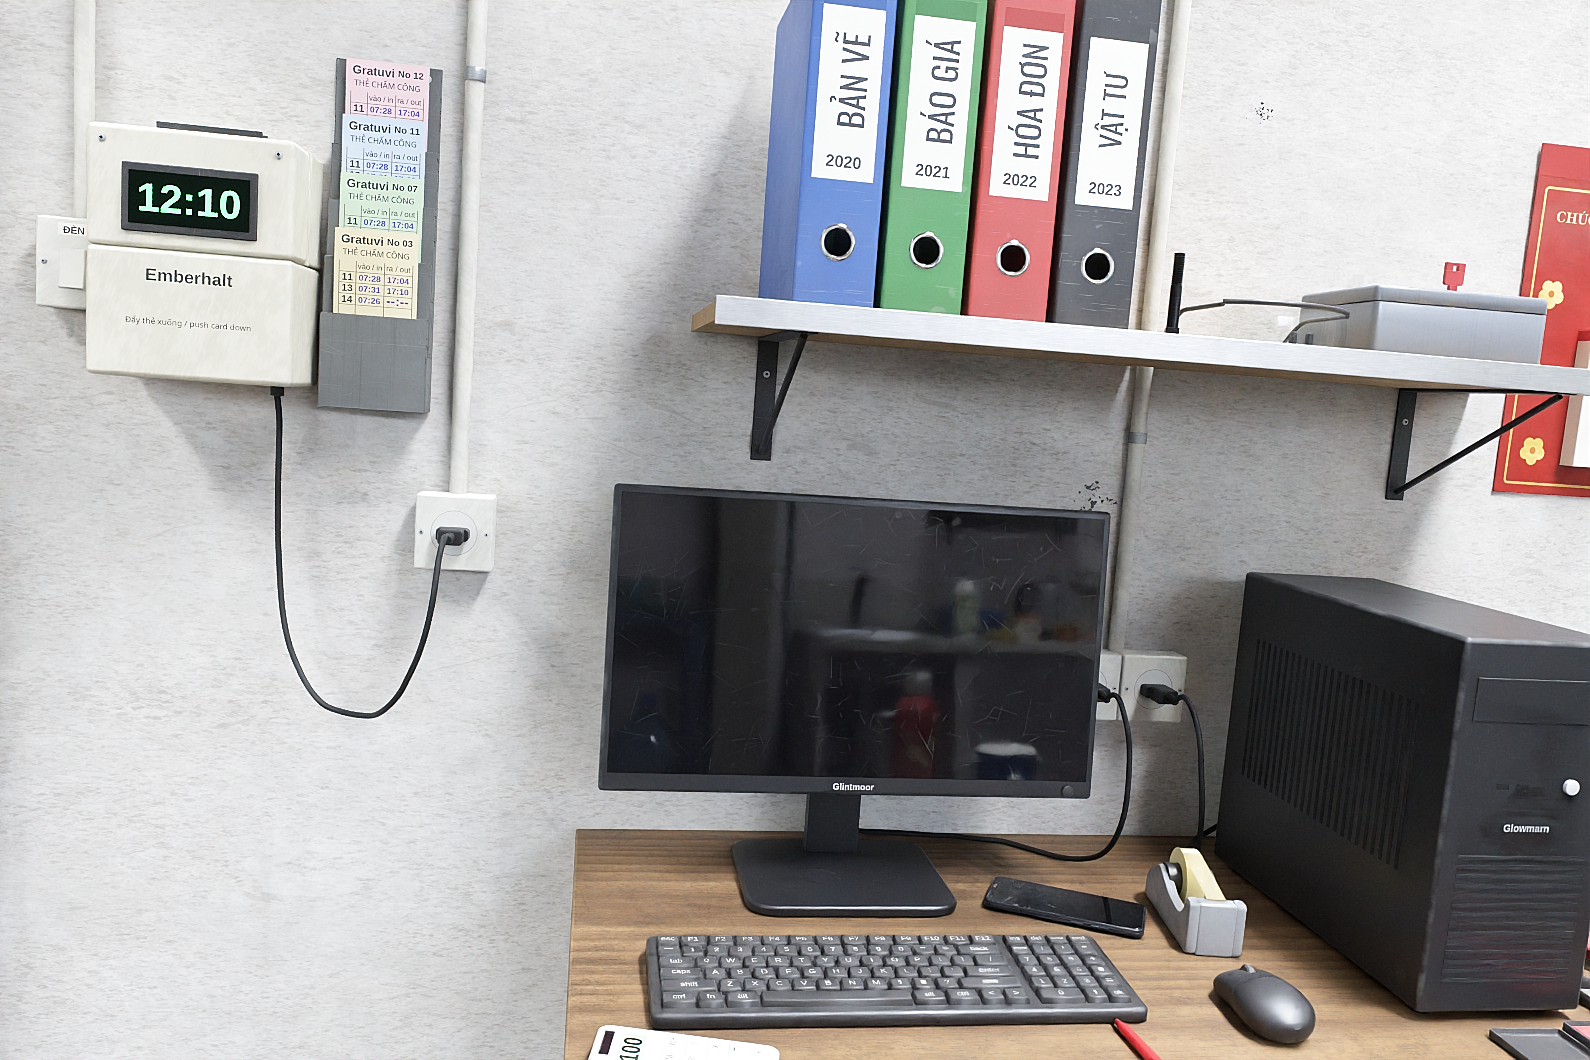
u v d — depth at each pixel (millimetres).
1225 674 1540
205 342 1186
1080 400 1464
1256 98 1451
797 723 1273
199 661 1342
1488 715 1072
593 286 1358
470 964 1433
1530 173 1519
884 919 1241
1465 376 1217
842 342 1379
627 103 1339
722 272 1378
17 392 1279
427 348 1304
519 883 1430
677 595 1245
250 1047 1404
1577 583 1603
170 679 1339
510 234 1337
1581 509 1590
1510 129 1508
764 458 1407
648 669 1245
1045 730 1318
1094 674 1324
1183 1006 1103
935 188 1123
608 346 1369
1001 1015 1043
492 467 1365
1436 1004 1102
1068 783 1326
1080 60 1130
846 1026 1025
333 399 1285
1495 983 1109
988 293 1144
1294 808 1304
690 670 1252
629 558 1235
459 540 1295
